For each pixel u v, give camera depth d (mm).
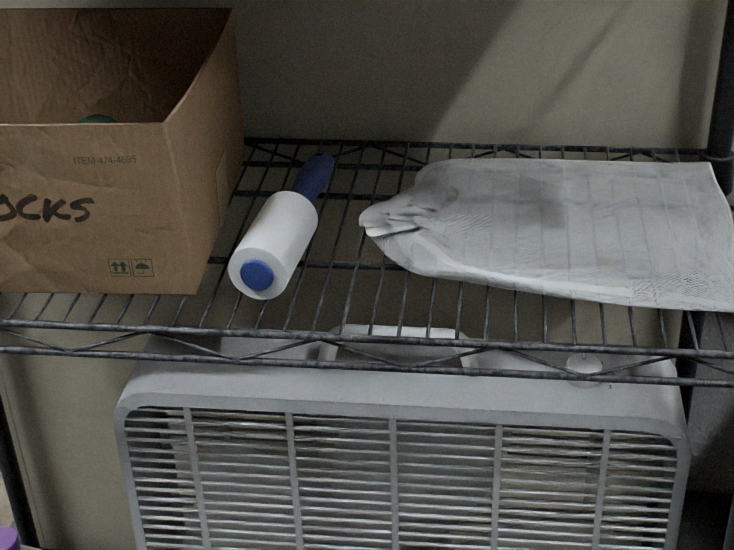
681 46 1124
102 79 1142
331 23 1154
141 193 899
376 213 1052
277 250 922
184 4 1161
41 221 917
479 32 1141
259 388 1015
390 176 1241
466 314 1327
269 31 1166
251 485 1059
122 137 874
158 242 923
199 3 1159
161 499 1082
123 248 927
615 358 1038
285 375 1030
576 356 1016
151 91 1145
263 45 1175
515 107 1180
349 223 1279
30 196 903
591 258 953
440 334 1002
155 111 1156
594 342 1327
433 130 1205
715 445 1773
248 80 1199
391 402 992
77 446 1516
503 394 997
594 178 1087
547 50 1142
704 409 1738
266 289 935
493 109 1184
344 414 997
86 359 1432
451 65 1163
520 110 1181
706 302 905
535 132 1192
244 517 1138
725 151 1134
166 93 1145
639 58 1136
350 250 1298
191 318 1378
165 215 909
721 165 1136
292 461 1035
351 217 1275
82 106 1159
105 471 1535
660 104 1159
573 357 1014
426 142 1195
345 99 1197
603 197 1048
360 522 1067
